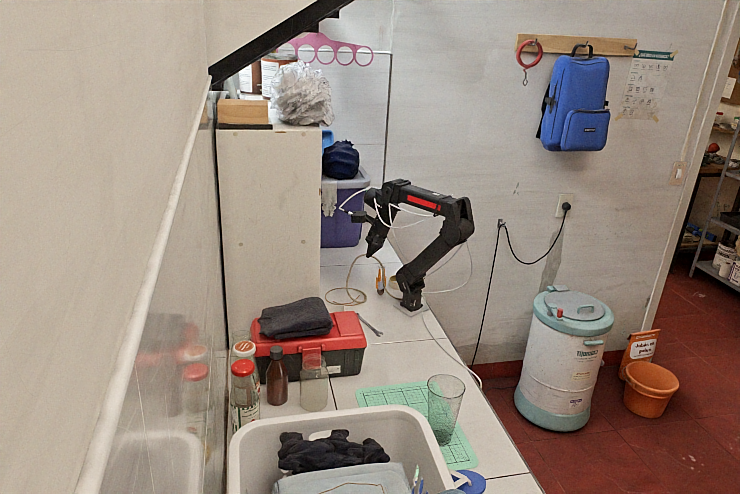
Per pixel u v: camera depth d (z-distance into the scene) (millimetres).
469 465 1192
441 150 2379
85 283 246
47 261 200
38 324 189
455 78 2263
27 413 177
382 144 2311
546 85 2366
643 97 2494
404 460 1040
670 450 2573
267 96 1652
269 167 1346
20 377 173
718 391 3002
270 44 1340
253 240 1414
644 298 3002
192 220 691
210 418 836
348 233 2174
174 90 611
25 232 181
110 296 289
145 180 407
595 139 2280
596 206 2682
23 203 181
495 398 2845
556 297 2585
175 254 512
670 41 2413
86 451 236
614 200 2692
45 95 206
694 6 2371
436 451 937
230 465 886
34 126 193
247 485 950
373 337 1628
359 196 2112
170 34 597
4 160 168
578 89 2245
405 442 1034
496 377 2995
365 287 1907
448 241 1559
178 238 540
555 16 2251
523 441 2574
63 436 209
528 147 2468
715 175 4066
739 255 3852
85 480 223
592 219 2708
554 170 2546
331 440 975
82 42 258
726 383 3072
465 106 2322
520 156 2477
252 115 1294
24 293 178
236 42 1280
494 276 2715
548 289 2671
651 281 2963
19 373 172
